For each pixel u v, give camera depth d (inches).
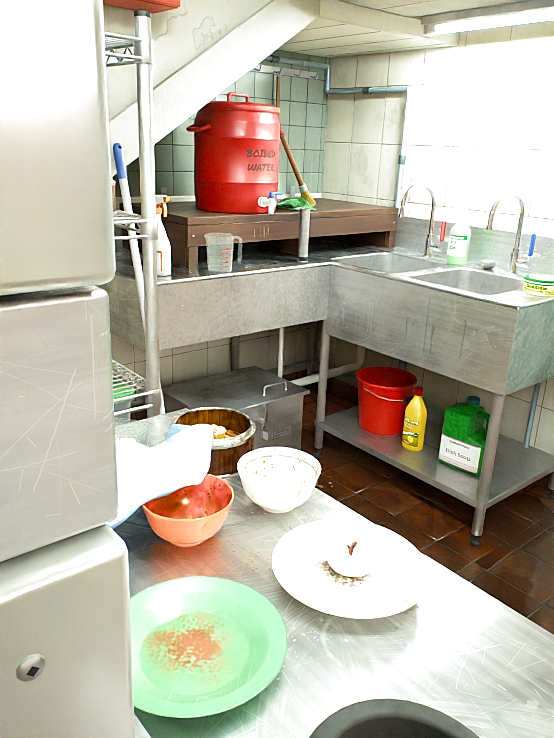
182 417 39.72
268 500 32.74
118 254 101.07
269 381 112.32
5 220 8.20
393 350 95.18
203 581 27.46
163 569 29.25
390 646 25.38
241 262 99.20
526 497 104.82
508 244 103.18
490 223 91.79
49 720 10.93
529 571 86.38
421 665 24.54
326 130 130.78
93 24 8.24
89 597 10.74
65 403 9.97
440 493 104.91
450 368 87.83
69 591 10.44
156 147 108.19
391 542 30.89
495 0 83.76
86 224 8.90
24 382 9.45
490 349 82.47
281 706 22.49
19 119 7.98
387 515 97.77
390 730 22.26
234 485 36.58
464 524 96.39
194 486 33.20
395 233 120.39
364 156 124.35
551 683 24.04
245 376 114.19
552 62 94.12
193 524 29.24
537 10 83.63
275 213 100.51
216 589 27.13
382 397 104.04
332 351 141.41
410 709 22.28
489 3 85.57
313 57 123.95
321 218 106.86
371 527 31.86
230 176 95.22
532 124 97.96
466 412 95.17
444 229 108.09
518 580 84.46
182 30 74.70
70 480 10.41
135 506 29.83
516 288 96.82
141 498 30.00
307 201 106.13
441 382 119.94
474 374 85.02
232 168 94.83
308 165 130.65
